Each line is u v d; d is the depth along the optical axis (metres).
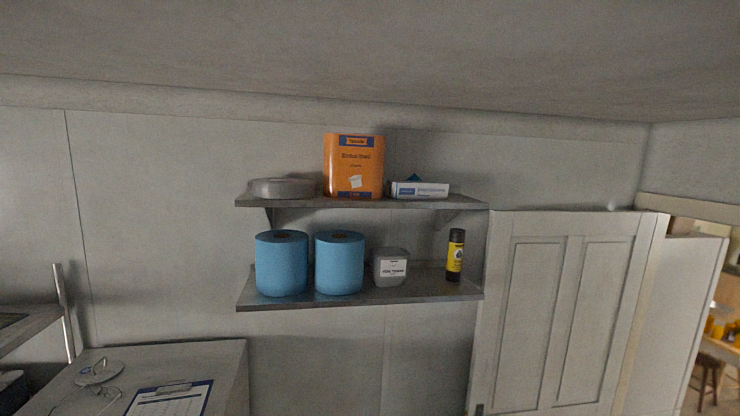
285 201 1.042
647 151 1.550
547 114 1.397
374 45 0.576
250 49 0.636
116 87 1.099
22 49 0.717
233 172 1.226
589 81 0.768
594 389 1.663
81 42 0.642
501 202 1.469
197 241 1.255
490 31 0.485
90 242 1.185
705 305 1.929
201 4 0.437
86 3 0.451
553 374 1.583
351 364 1.502
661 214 1.551
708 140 1.314
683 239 1.782
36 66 0.892
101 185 1.152
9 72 1.001
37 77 1.052
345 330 1.458
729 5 0.372
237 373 1.164
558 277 1.474
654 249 1.590
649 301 1.834
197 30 0.541
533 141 1.434
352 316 1.450
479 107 1.282
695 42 0.491
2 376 1.145
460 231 1.254
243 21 0.491
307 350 1.444
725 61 0.574
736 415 2.945
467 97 1.066
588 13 0.410
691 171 1.372
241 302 1.055
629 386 1.952
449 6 0.408
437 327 1.548
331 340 1.456
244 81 0.969
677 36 0.471
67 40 0.633
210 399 1.018
